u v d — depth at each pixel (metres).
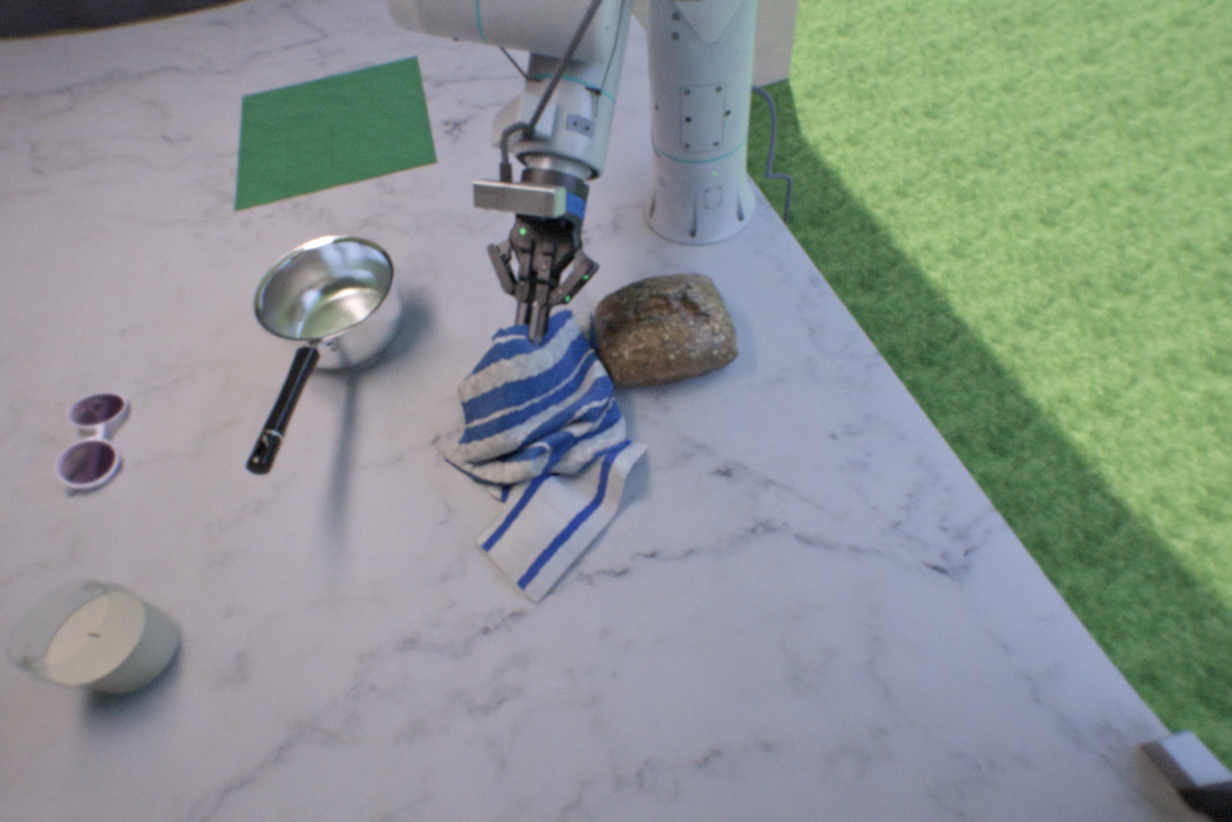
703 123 0.840
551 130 0.708
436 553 0.759
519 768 0.636
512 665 0.686
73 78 1.388
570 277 0.740
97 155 1.244
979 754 0.605
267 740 0.673
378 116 1.225
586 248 0.996
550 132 0.700
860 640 0.665
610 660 0.678
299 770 0.655
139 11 1.491
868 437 0.782
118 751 0.684
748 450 0.788
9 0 1.440
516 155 0.745
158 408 0.914
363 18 1.421
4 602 0.785
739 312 0.901
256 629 0.735
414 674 0.692
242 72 1.353
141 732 0.691
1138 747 0.599
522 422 0.758
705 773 0.618
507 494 0.774
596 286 0.953
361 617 0.729
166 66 1.390
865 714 0.630
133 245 1.101
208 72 1.365
